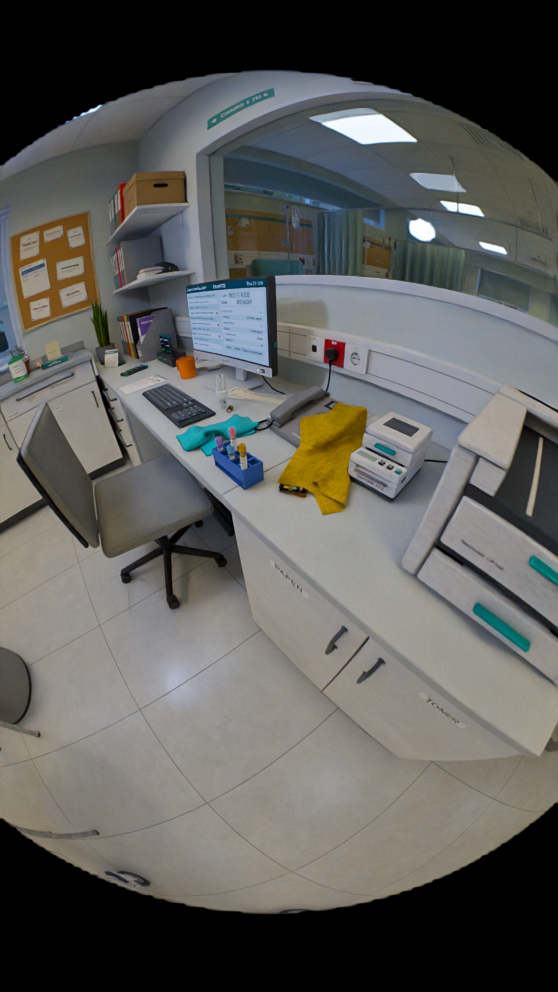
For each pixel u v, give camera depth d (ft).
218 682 2.992
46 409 2.547
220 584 4.105
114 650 3.222
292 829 1.493
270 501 1.893
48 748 1.867
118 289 4.706
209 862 1.001
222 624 3.613
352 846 1.174
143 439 4.814
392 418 1.933
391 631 1.177
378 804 1.632
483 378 1.682
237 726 2.564
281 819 1.616
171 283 4.757
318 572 1.464
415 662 1.043
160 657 3.211
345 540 1.619
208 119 1.386
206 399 3.280
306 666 2.625
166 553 4.090
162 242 4.213
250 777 2.066
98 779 1.748
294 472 2.057
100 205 3.439
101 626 3.484
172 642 3.388
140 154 2.739
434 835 0.964
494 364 1.641
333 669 2.021
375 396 2.761
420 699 1.181
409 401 2.471
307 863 1.017
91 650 3.174
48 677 2.718
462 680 0.926
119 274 4.476
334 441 2.332
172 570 4.297
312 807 1.726
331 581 1.417
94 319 4.848
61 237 3.406
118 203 2.935
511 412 1.079
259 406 3.043
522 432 1.243
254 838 1.391
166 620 3.637
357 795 1.784
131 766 2.015
